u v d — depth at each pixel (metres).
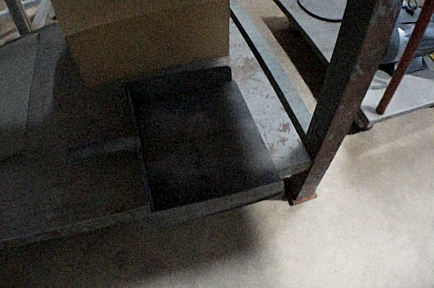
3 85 0.700
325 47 0.821
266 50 0.737
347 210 0.710
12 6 0.760
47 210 0.522
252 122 0.612
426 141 0.809
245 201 0.515
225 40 0.677
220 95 0.650
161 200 0.530
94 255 0.664
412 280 0.598
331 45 0.827
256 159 0.569
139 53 0.643
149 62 0.672
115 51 0.620
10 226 0.501
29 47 0.766
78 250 0.669
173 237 0.690
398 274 0.612
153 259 0.662
